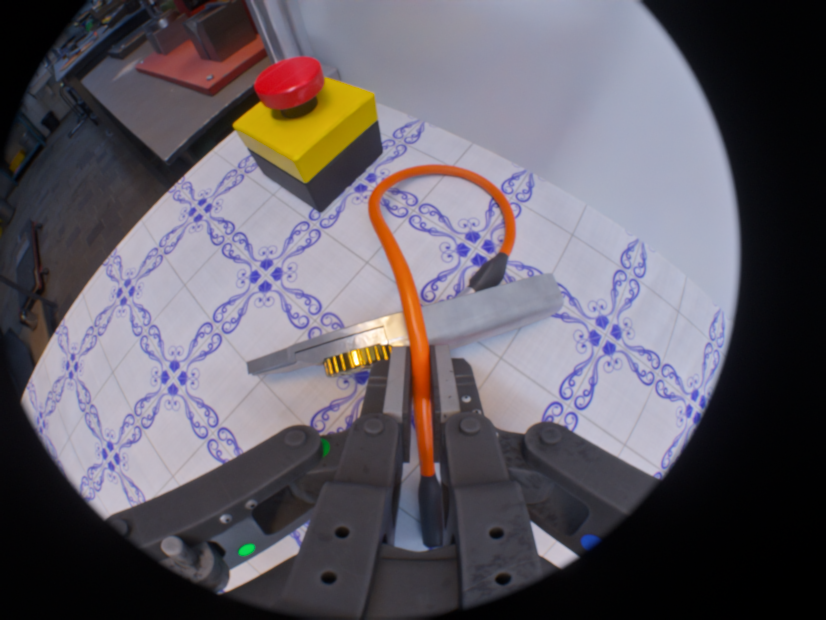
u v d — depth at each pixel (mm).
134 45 695
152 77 513
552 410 127
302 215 204
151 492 130
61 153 2288
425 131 222
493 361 144
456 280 167
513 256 167
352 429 67
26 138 2309
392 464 56
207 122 369
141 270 208
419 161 209
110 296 202
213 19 357
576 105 130
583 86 119
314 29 216
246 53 413
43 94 2471
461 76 170
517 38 124
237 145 252
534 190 185
